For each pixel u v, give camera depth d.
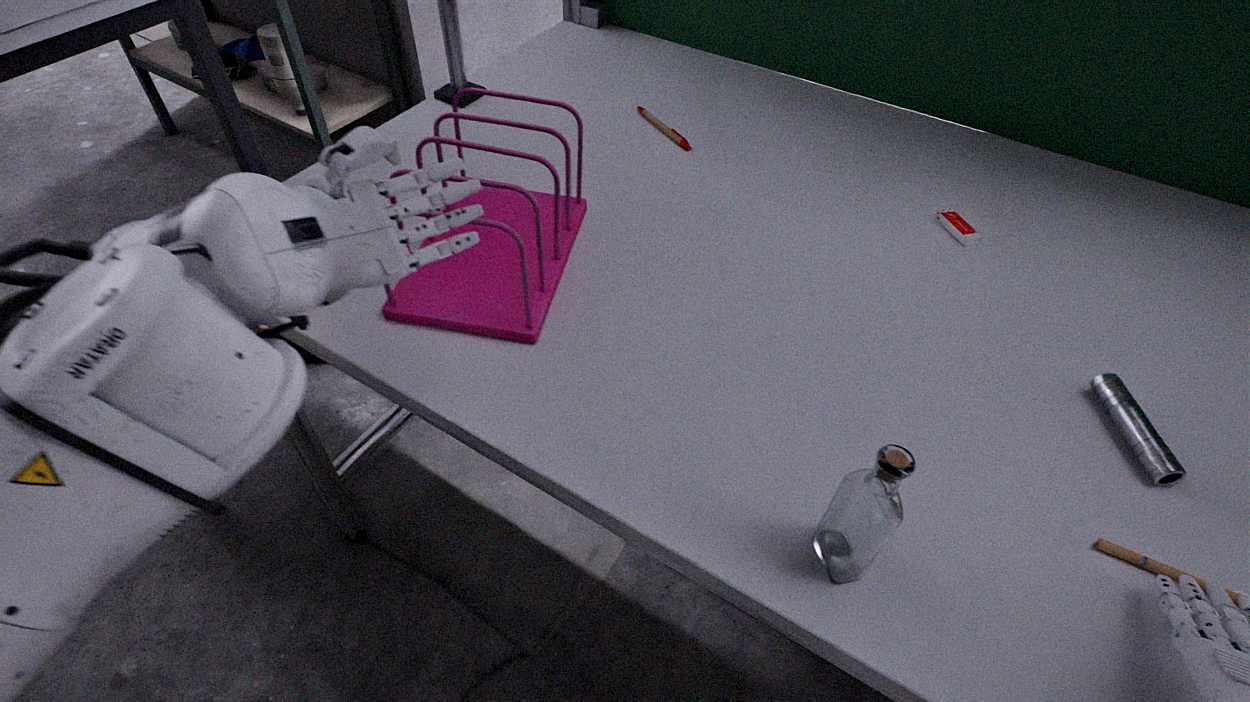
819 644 0.525
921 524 0.585
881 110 1.080
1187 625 0.480
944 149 1.005
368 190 0.493
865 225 0.873
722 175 0.942
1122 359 0.724
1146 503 0.605
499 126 1.015
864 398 0.678
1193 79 0.869
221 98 1.614
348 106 1.929
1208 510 0.602
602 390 0.676
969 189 0.935
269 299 0.333
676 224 0.863
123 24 1.376
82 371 0.259
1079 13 0.890
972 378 0.700
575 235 0.828
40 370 0.258
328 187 0.450
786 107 1.079
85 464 0.266
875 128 1.041
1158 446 0.616
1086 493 0.610
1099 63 0.912
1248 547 0.578
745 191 0.917
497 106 1.056
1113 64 0.904
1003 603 0.539
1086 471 0.626
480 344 0.714
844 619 0.527
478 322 0.711
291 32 1.610
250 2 2.145
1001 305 0.777
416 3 1.785
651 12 1.220
